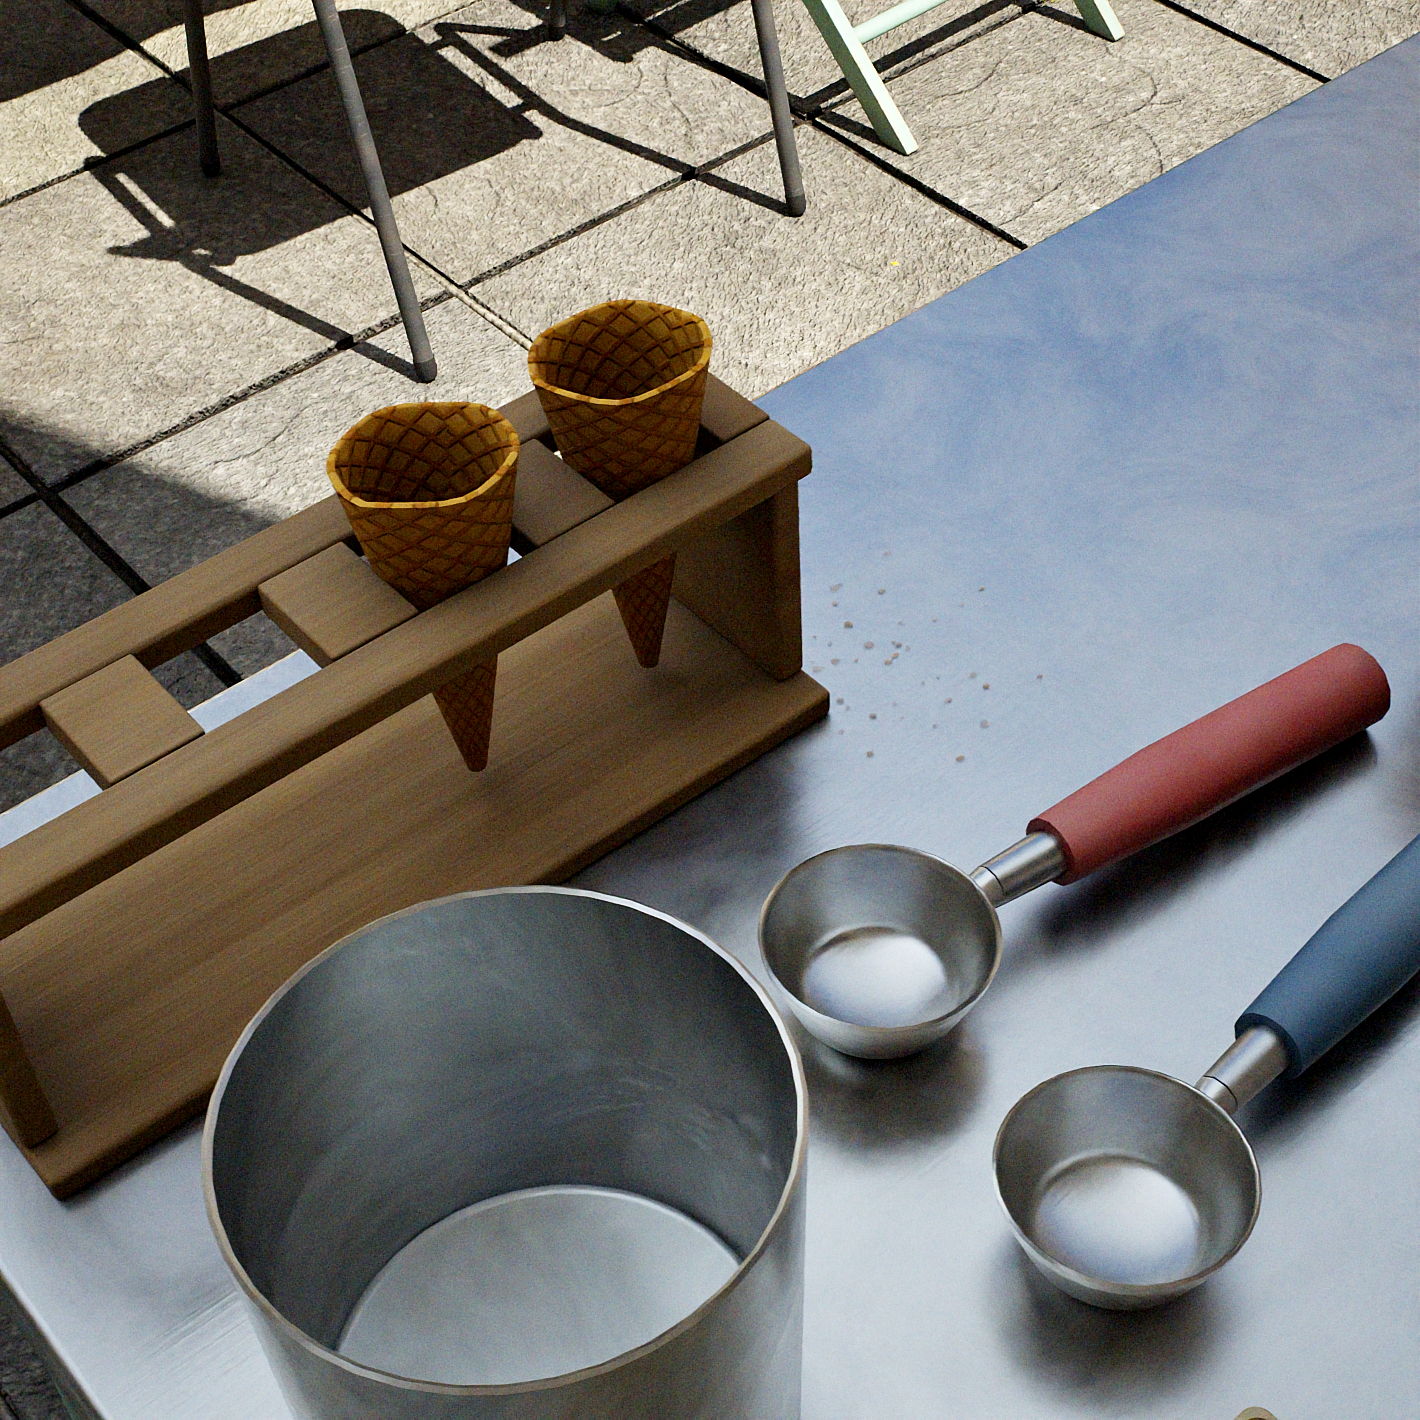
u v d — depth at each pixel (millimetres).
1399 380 785
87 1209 580
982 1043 603
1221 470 757
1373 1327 542
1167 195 867
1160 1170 567
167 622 585
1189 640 703
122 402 2282
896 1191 573
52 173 2575
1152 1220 562
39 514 2169
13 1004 614
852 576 729
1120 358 800
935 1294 553
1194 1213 559
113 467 2213
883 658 703
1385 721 676
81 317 2384
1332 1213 564
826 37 2524
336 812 657
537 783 661
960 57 2662
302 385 2288
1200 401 782
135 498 2179
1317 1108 585
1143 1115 565
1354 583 717
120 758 552
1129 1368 538
